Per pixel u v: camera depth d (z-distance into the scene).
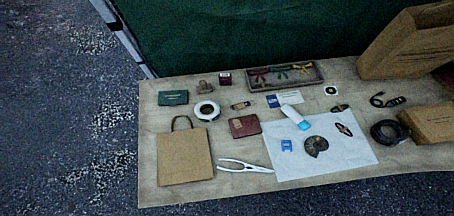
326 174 0.780
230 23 0.893
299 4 0.851
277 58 1.173
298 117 0.841
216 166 0.804
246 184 0.773
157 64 1.109
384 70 0.881
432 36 0.703
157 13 0.806
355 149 0.817
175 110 0.913
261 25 0.924
